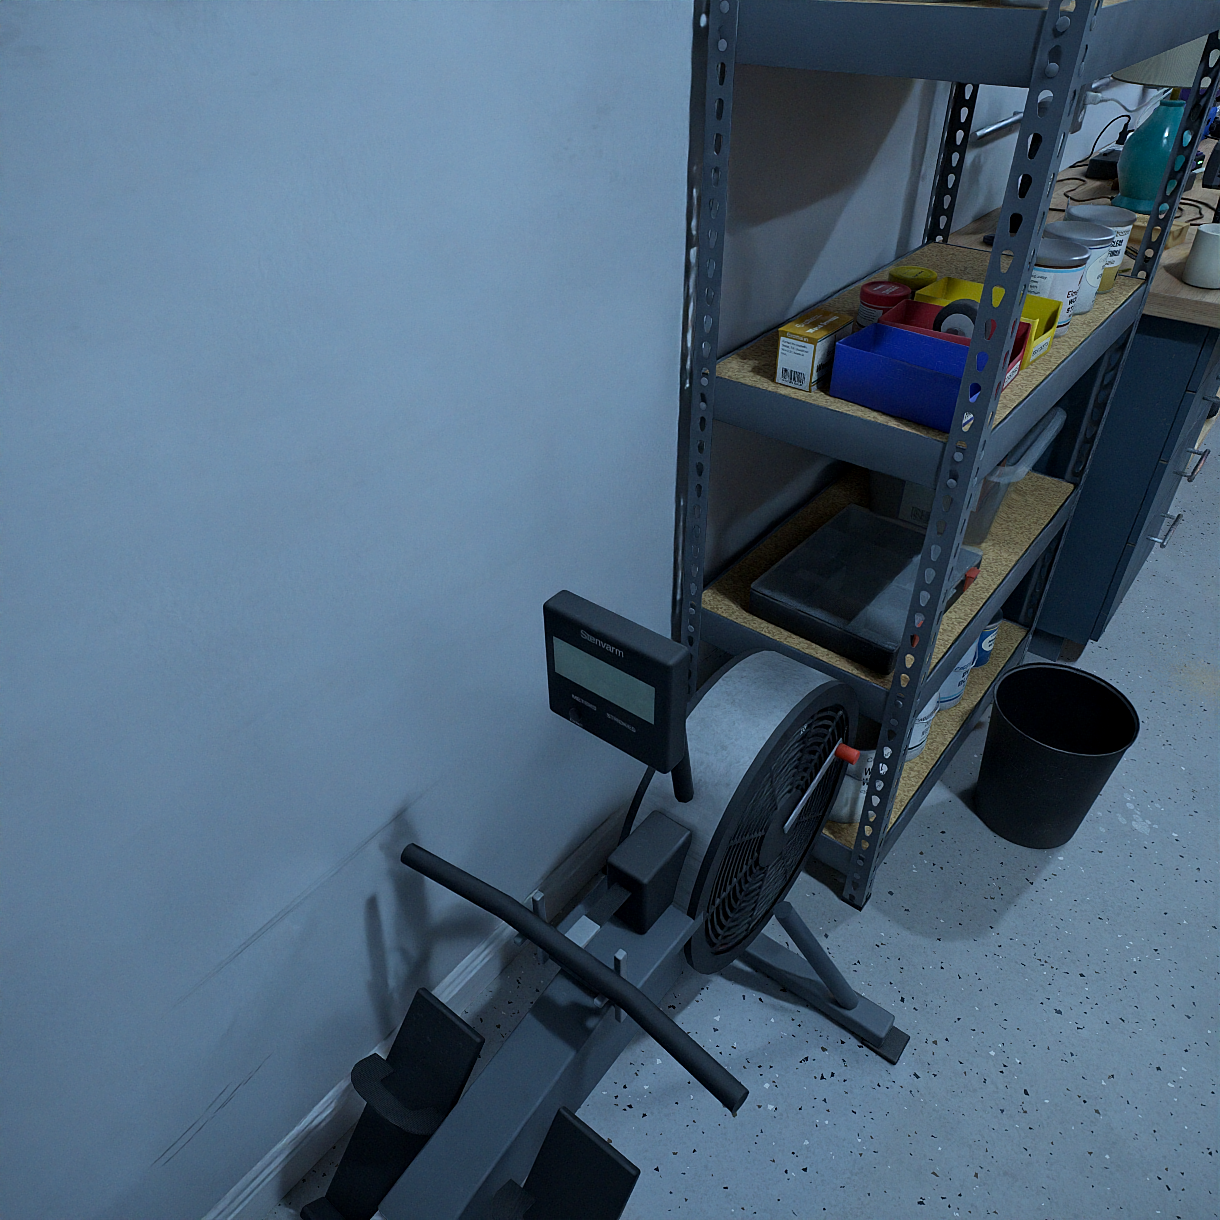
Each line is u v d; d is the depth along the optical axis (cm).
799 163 141.2
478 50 87.7
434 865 110.4
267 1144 126.9
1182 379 176.2
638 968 109.0
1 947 83.2
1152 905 169.5
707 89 112.3
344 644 102.9
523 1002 155.6
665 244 122.1
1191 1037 149.7
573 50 97.0
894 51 97.6
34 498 71.0
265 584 91.3
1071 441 194.7
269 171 76.0
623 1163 97.5
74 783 82.8
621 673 83.8
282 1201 131.9
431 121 86.5
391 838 123.2
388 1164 110.8
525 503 119.1
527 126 95.9
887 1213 130.0
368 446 95.1
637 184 113.1
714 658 186.3
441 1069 109.8
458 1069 108.7
